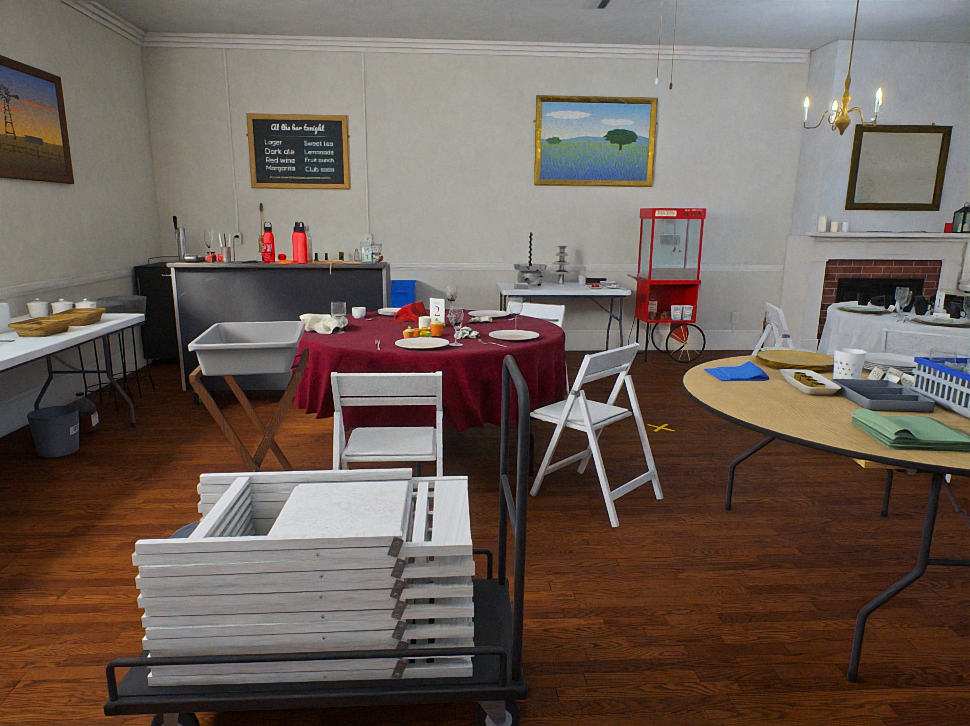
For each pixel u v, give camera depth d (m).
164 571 1.575
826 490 3.397
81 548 2.741
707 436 4.224
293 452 3.873
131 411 4.286
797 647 2.147
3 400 4.124
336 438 2.603
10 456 3.769
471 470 3.622
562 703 1.890
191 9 5.280
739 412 2.172
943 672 2.034
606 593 2.446
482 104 6.332
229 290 4.572
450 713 1.848
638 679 1.991
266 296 4.597
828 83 6.123
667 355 6.719
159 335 5.928
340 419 2.641
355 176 6.407
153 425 4.346
